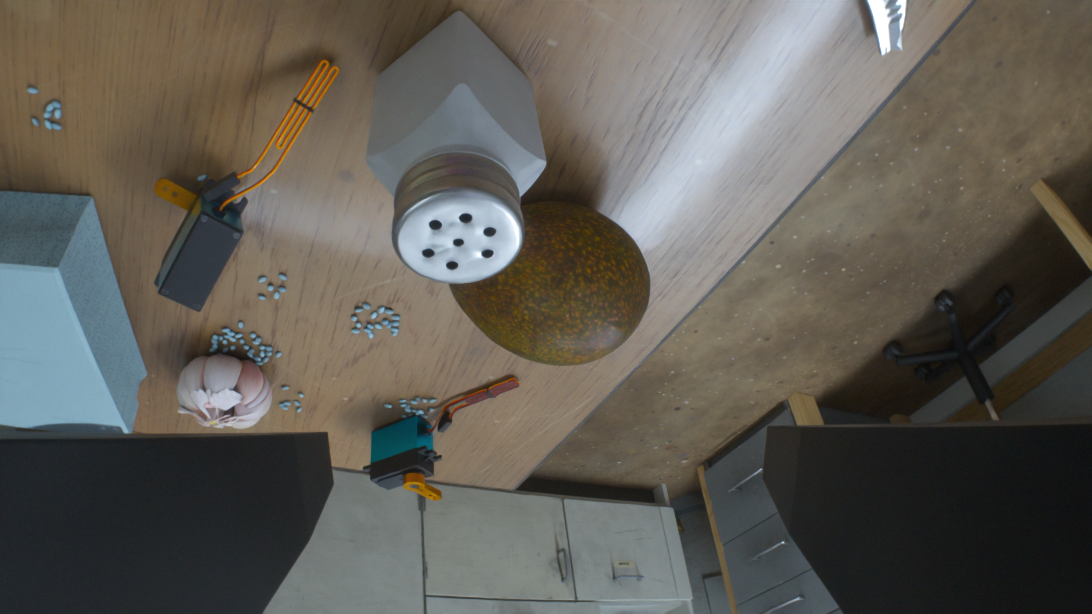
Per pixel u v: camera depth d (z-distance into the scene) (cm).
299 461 9.6
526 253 27.1
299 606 154.8
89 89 23.3
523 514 203.8
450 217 18.8
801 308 165.3
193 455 7.1
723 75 26.8
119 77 23.2
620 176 30.7
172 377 39.0
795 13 24.6
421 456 43.0
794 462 9.6
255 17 22.4
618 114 28.0
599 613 192.7
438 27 23.4
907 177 132.4
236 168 27.7
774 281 155.5
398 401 43.5
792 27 25.1
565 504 213.4
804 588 174.1
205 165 27.3
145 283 32.4
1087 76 112.0
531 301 26.9
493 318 28.4
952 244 151.6
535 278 26.7
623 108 27.8
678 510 254.6
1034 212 145.0
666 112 28.1
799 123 29.1
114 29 21.6
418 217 18.7
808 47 25.9
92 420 33.3
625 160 30.0
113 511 5.7
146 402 40.9
